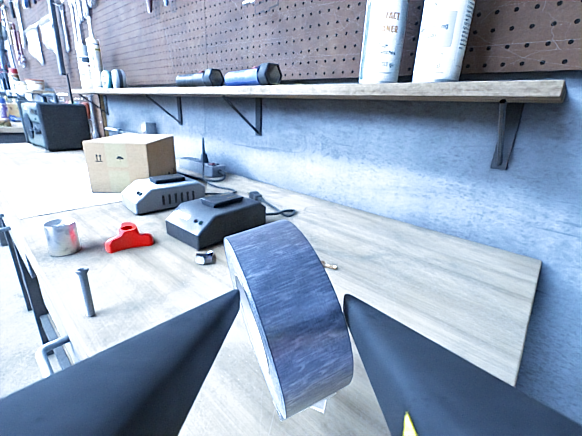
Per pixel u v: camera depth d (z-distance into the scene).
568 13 0.417
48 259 0.443
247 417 0.232
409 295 0.398
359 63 0.636
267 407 0.240
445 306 0.378
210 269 0.437
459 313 0.366
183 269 0.434
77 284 0.387
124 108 1.578
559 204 0.487
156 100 1.324
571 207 0.478
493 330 0.340
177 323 0.102
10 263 2.145
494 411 0.059
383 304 0.376
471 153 0.555
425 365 0.078
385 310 0.365
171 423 0.070
